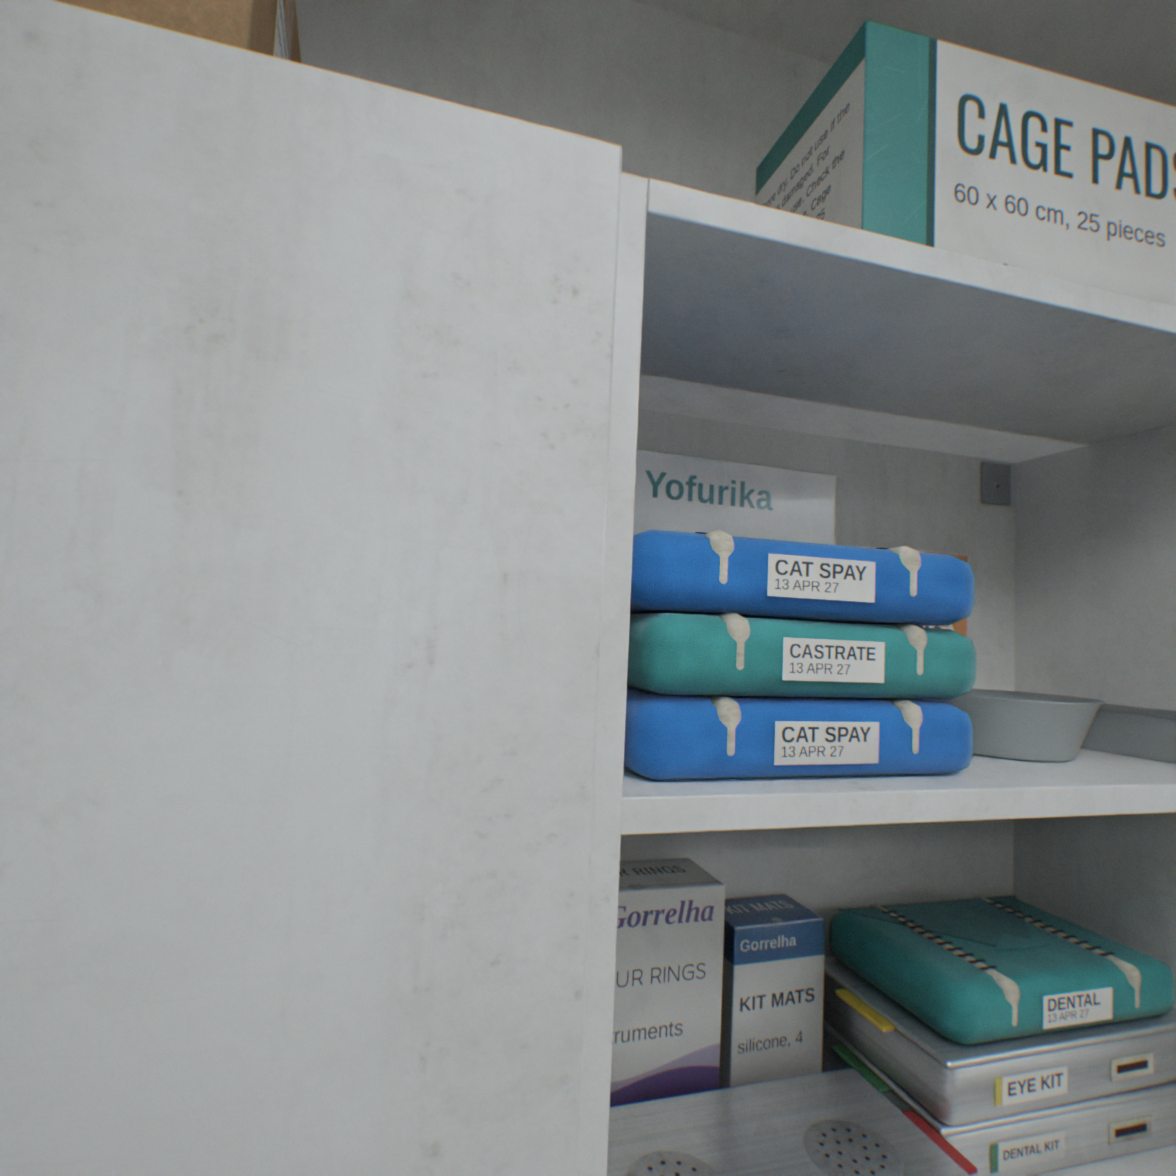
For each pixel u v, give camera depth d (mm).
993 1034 517
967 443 725
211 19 332
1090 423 645
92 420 261
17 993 246
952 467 766
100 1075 252
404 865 286
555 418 313
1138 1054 552
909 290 420
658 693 415
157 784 262
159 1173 256
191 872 264
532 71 664
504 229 311
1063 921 651
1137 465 663
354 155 294
